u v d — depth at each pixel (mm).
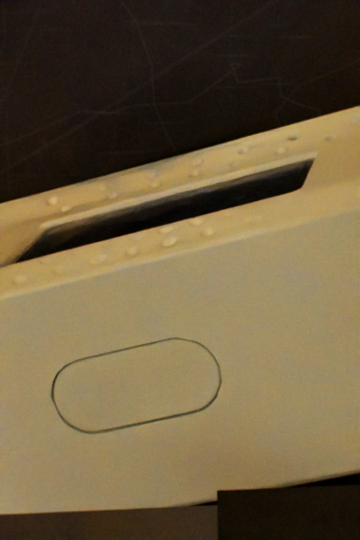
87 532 95
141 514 97
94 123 273
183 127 270
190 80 266
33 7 267
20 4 268
